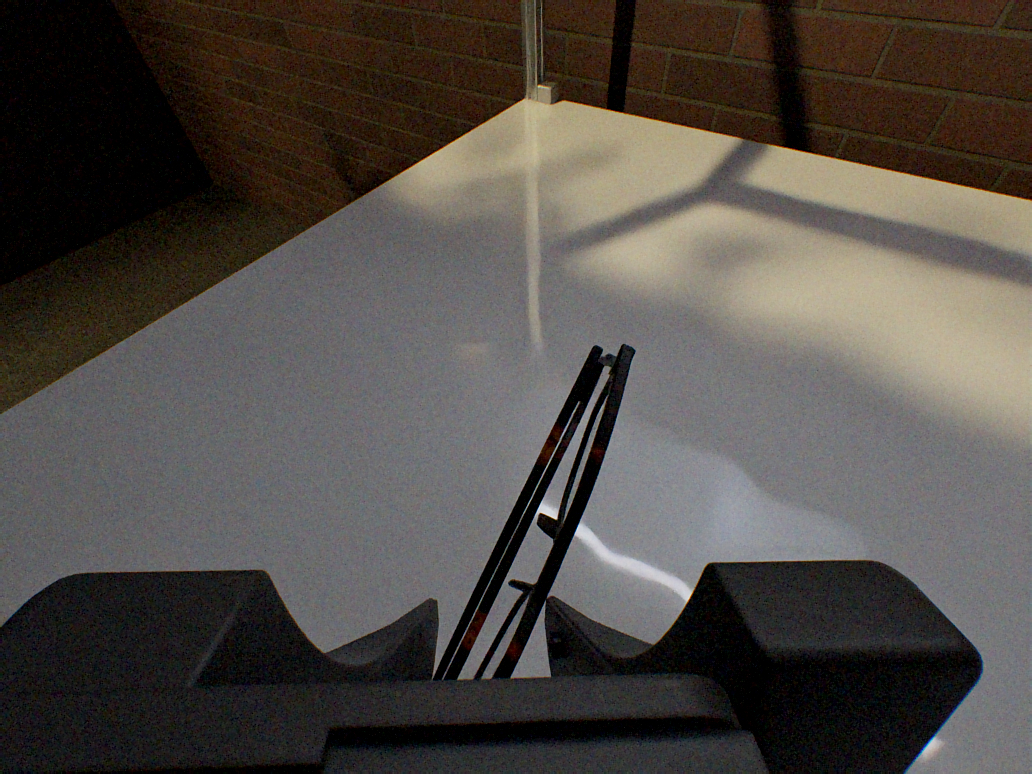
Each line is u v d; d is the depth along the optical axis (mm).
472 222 632
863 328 474
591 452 134
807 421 408
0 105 1849
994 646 297
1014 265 522
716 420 414
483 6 1035
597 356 142
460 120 1278
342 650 89
